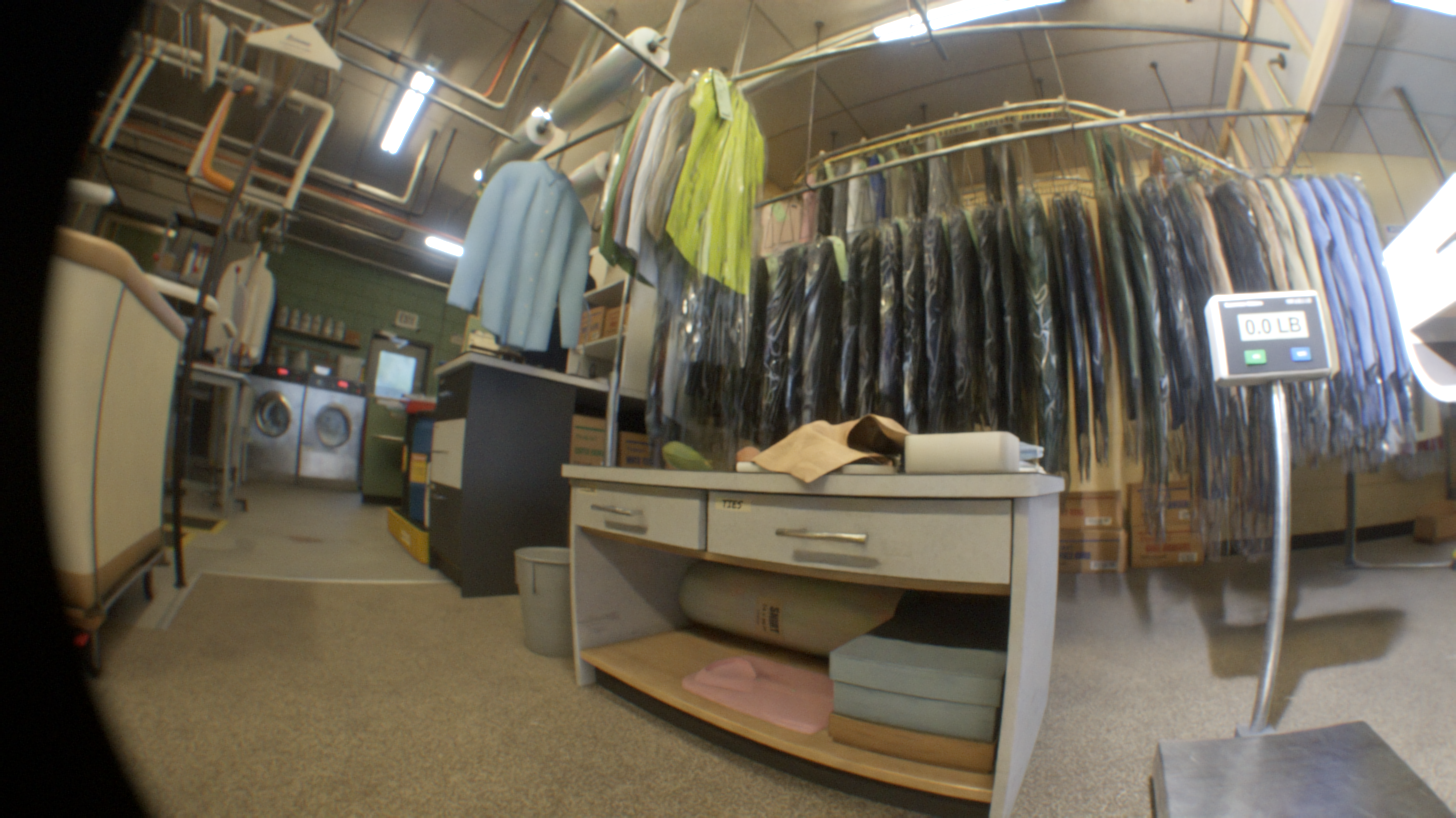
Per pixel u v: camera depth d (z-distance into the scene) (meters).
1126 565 2.355
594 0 1.788
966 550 0.571
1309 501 2.201
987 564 0.556
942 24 2.031
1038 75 2.411
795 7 2.031
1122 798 0.522
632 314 2.172
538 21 1.822
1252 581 1.705
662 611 1.163
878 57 2.403
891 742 0.607
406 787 0.363
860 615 0.965
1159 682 0.927
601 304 2.561
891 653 0.675
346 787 0.287
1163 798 0.422
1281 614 0.536
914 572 0.597
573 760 0.605
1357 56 1.330
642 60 1.347
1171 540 2.390
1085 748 0.702
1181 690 0.854
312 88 1.477
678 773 0.639
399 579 1.315
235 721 0.219
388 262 4.259
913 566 0.599
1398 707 0.412
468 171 3.025
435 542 1.547
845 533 0.609
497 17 1.695
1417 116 1.257
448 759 0.477
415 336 5.034
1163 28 1.036
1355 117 1.781
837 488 0.639
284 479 2.781
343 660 0.607
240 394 1.321
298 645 0.553
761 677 0.878
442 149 2.662
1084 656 1.199
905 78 2.569
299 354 3.151
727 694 0.781
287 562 0.985
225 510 1.065
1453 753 0.203
